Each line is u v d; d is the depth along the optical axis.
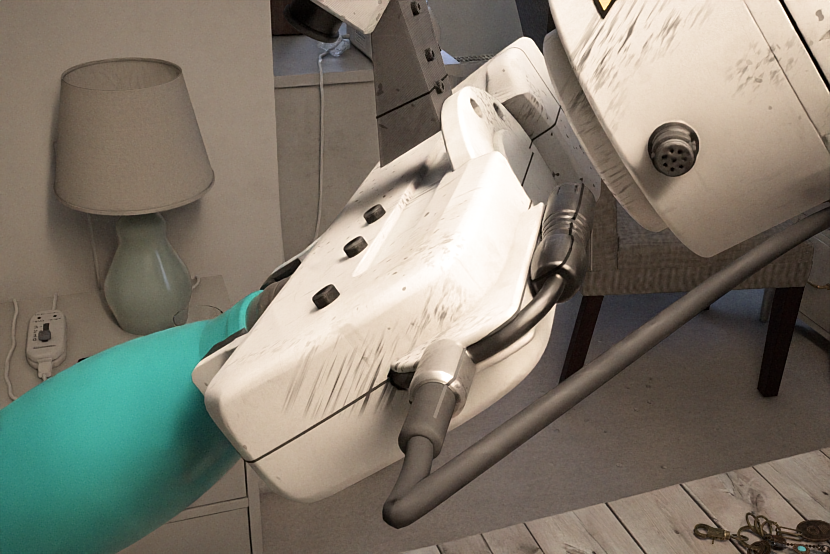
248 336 0.233
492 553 0.814
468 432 2.252
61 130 1.378
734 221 0.232
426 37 0.266
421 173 0.285
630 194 0.240
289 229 2.026
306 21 0.261
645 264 2.161
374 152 2.008
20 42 1.490
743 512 0.868
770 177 0.220
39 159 1.582
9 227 1.618
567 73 0.238
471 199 0.216
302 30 0.262
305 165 1.970
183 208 1.704
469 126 0.257
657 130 0.216
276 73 1.866
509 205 0.227
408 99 0.260
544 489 2.080
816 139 0.213
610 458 2.181
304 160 1.965
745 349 2.613
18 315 1.590
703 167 0.219
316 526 1.960
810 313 2.506
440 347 0.183
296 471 0.211
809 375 2.507
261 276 1.819
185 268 1.557
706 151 0.217
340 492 2.054
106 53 1.540
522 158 0.275
